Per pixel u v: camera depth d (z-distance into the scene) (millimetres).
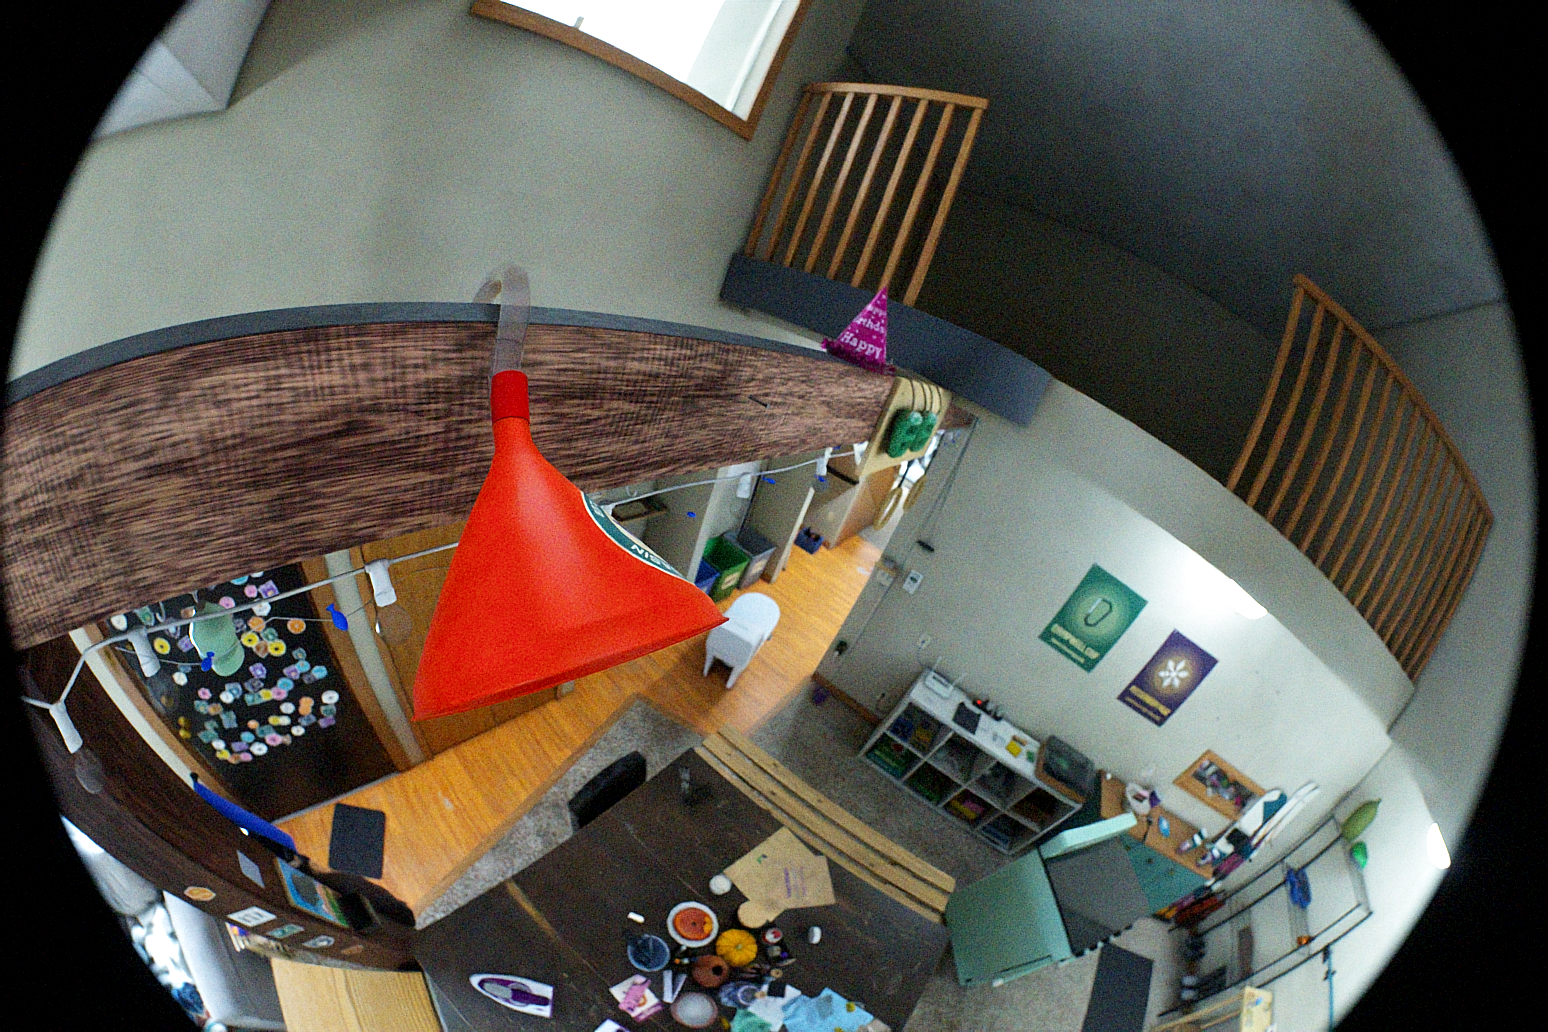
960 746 2612
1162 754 1822
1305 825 875
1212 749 1582
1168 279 3189
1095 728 2126
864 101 2756
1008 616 2424
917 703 2471
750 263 1735
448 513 334
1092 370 4051
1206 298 2943
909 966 934
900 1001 800
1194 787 1640
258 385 148
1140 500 1219
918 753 2524
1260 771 1299
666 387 481
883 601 2928
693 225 1526
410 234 781
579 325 354
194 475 119
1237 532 981
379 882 987
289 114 286
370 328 206
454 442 309
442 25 426
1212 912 1178
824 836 1663
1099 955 1343
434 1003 435
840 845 1634
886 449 1212
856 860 1575
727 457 653
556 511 211
